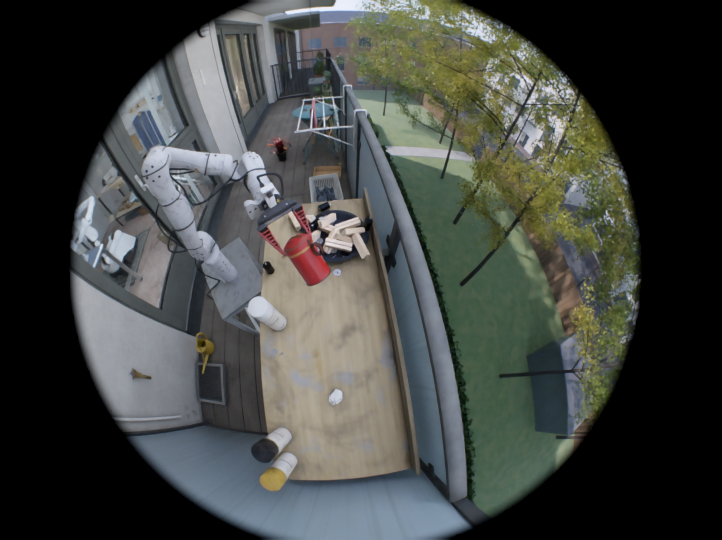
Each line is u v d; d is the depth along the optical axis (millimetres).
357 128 1170
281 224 930
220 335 1469
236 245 1053
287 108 3715
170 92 931
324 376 636
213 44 991
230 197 2234
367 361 664
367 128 958
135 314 758
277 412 564
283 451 493
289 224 931
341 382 628
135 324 741
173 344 1076
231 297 910
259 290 934
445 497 286
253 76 2805
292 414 565
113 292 670
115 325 569
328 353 674
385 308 755
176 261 1423
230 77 1907
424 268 564
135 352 681
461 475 289
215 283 941
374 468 475
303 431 538
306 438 526
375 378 637
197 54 849
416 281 550
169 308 1258
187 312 1502
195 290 1645
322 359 664
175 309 1337
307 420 559
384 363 661
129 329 679
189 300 1561
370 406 590
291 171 2442
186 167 444
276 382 615
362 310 750
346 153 2213
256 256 1836
